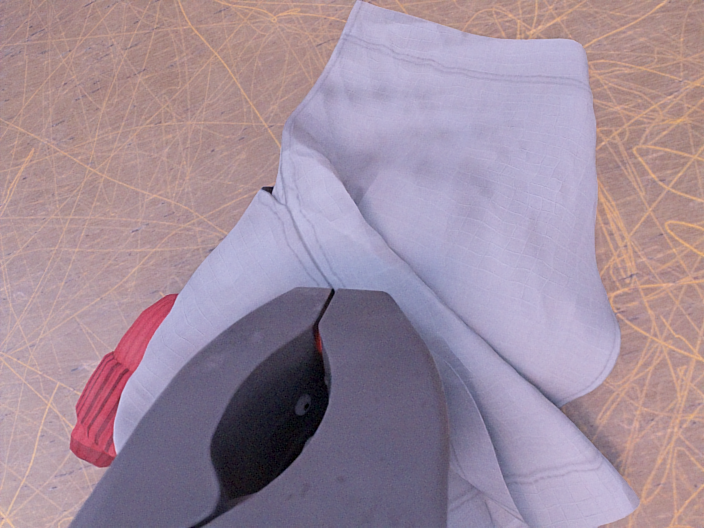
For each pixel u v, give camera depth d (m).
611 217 0.231
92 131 0.297
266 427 0.124
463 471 0.198
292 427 0.136
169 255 0.274
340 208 0.186
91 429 0.212
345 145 0.240
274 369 0.121
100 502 0.087
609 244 0.230
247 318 0.135
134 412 0.191
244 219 0.206
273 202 0.201
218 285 0.201
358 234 0.183
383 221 0.195
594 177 0.216
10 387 0.280
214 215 0.272
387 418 0.097
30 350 0.281
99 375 0.220
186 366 0.115
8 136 0.309
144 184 0.284
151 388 0.197
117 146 0.292
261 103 0.278
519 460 0.205
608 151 0.236
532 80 0.236
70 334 0.278
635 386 0.218
